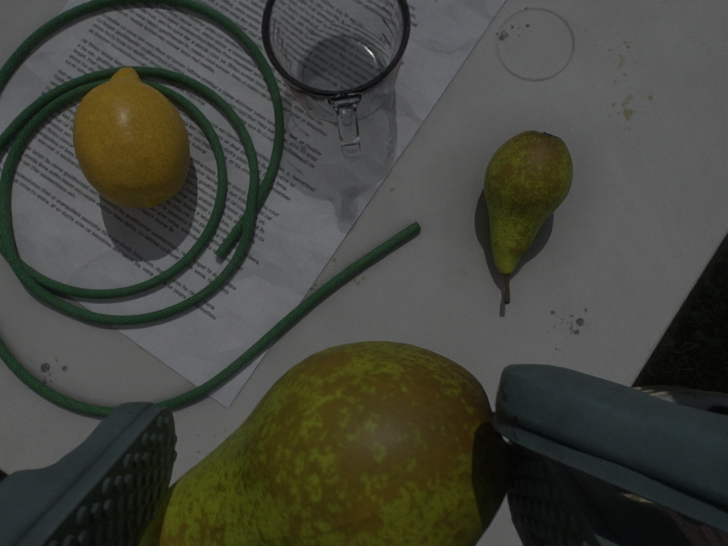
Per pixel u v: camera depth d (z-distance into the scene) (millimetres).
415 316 395
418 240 403
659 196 398
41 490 87
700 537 641
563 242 397
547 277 394
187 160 386
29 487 88
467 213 403
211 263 407
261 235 408
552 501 102
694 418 75
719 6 414
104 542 96
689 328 1101
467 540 108
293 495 105
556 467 104
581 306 390
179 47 431
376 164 411
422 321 395
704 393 916
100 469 95
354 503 101
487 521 111
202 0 435
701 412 82
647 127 405
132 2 435
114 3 434
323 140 415
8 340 408
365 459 102
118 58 432
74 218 417
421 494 102
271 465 109
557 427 80
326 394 111
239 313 401
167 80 428
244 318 401
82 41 436
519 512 120
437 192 406
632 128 405
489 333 391
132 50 433
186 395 389
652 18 415
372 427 104
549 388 83
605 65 413
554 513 99
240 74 426
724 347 1078
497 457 112
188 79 420
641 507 91
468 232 401
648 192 399
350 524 101
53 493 86
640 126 405
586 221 398
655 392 928
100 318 399
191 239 411
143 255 411
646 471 72
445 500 103
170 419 125
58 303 402
